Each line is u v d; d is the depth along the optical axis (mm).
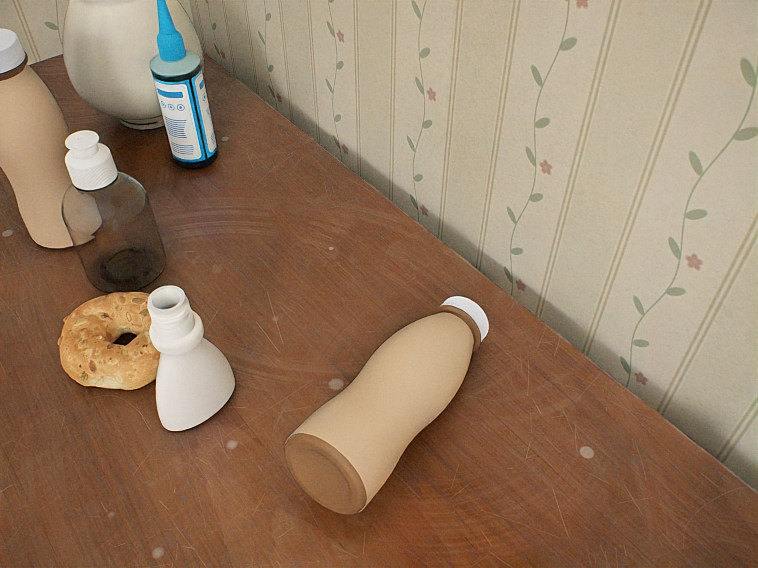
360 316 562
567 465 472
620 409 502
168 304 439
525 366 527
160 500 457
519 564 427
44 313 566
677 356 533
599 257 551
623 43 445
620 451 479
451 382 467
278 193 665
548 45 493
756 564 427
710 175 440
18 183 566
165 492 461
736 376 497
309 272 595
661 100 442
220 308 568
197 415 483
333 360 532
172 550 434
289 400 508
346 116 755
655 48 429
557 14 475
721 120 417
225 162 698
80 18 641
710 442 548
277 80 843
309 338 547
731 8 382
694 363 523
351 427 409
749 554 431
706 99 418
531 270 626
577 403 505
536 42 501
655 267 510
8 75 506
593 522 445
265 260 605
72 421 497
